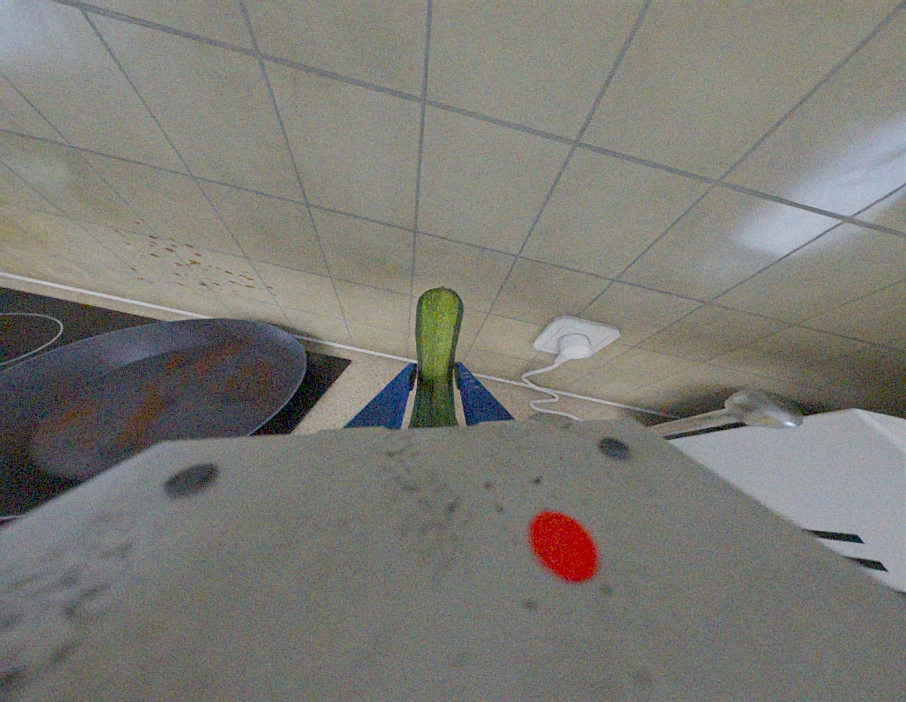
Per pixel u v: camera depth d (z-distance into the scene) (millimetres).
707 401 391
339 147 168
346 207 204
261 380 334
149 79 152
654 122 134
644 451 54
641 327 271
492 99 136
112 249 297
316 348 407
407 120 150
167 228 254
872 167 136
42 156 207
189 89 153
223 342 365
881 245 168
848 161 136
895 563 153
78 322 347
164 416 277
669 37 111
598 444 56
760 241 177
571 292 244
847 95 117
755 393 154
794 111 123
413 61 129
